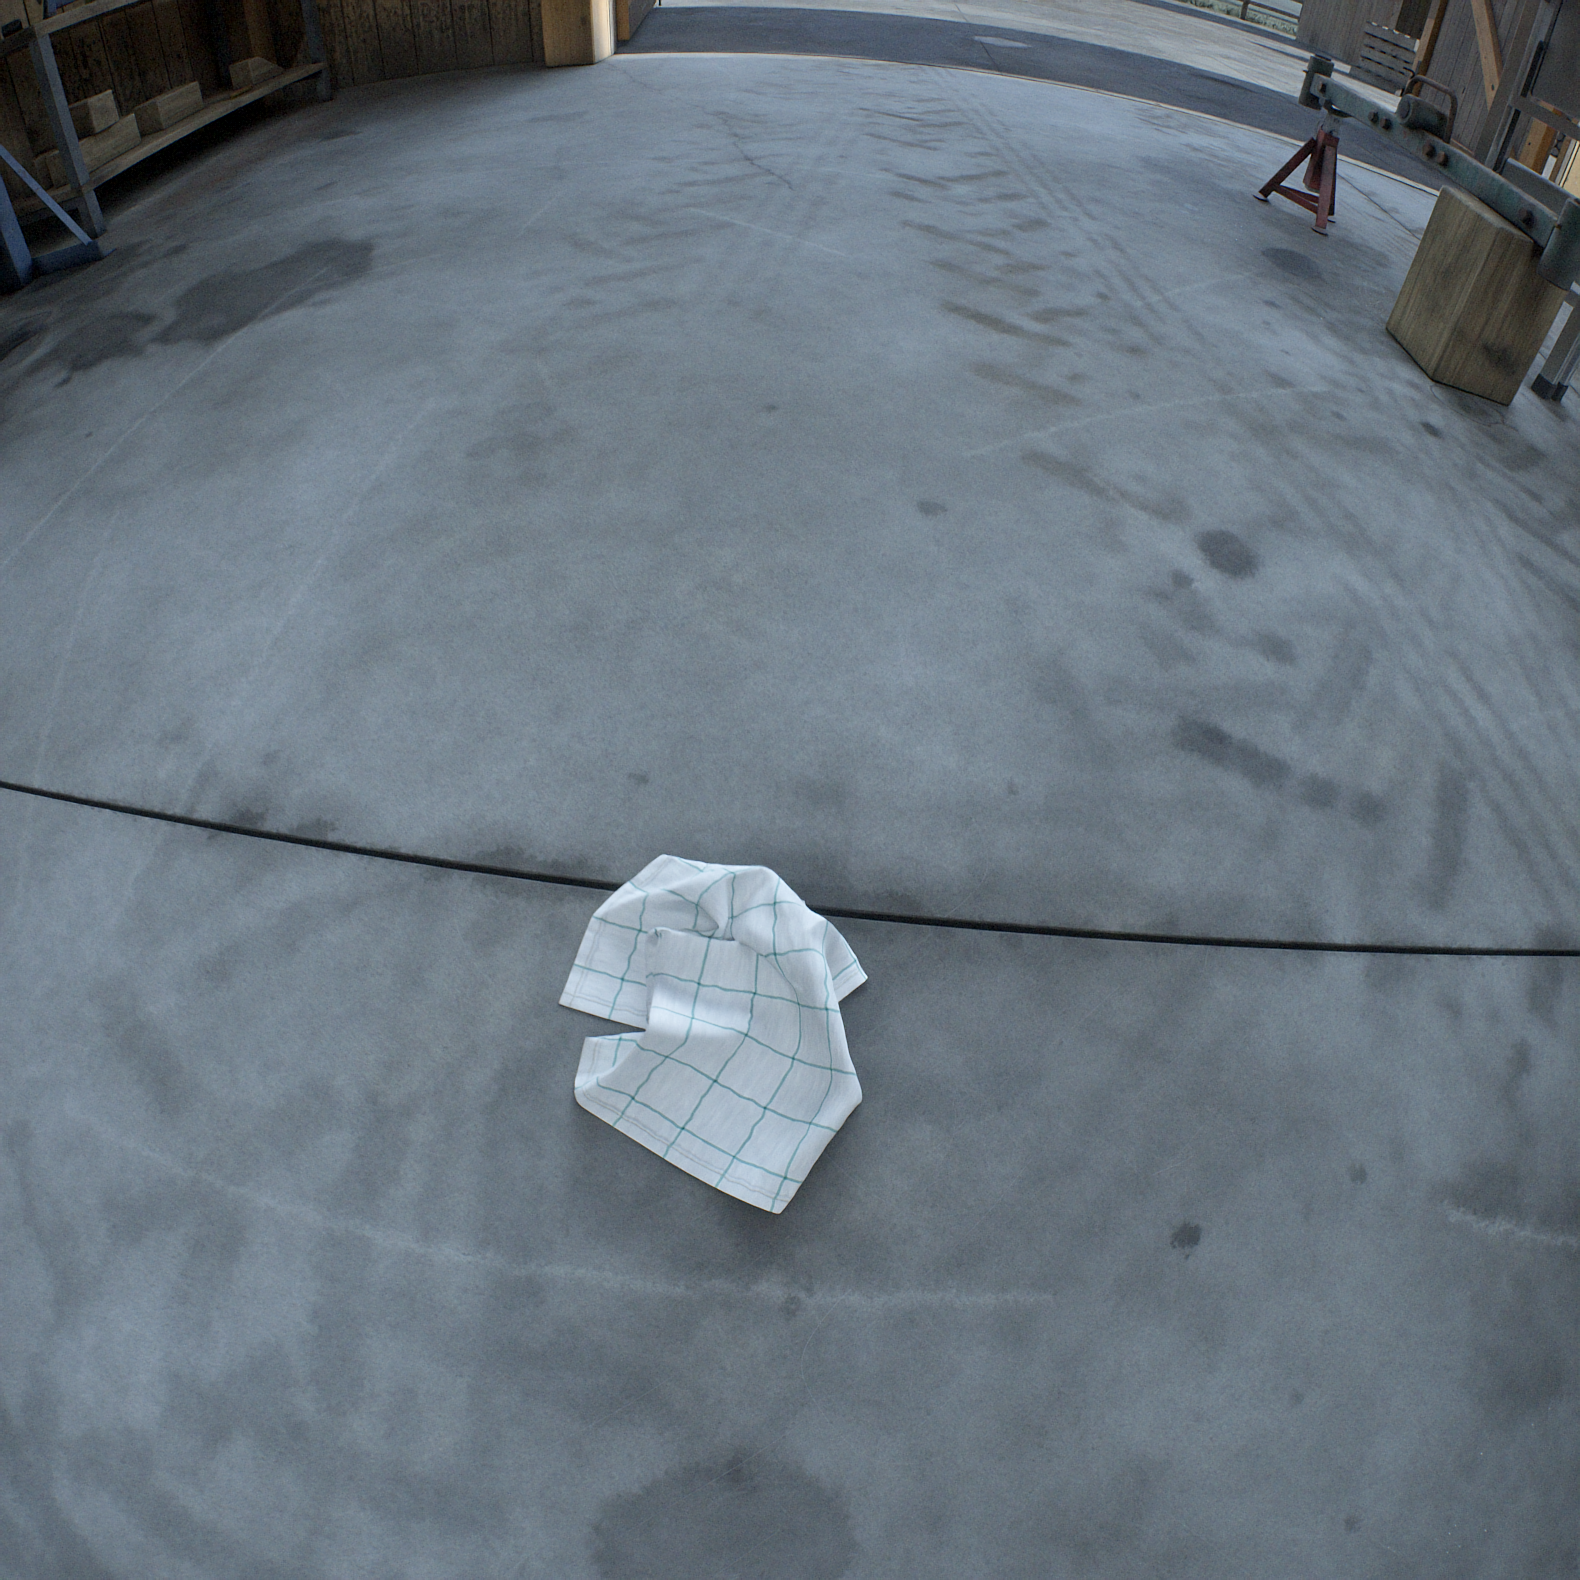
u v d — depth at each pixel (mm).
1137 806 611
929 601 725
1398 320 1214
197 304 1140
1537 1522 289
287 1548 297
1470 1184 438
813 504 797
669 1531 334
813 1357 395
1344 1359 380
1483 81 2532
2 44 1022
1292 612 751
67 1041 453
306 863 552
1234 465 897
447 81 2259
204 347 1031
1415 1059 494
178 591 712
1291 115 2911
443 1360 378
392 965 514
